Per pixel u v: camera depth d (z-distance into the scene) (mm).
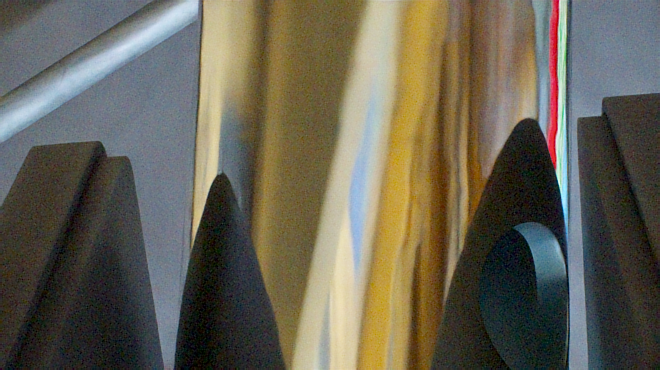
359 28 127
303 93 127
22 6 482
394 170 124
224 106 131
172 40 478
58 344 104
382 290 122
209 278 128
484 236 125
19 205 121
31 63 479
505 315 143
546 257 133
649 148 119
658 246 105
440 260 123
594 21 474
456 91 127
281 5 130
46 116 476
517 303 142
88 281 114
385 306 121
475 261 124
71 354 107
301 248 123
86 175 126
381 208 123
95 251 117
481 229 125
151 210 469
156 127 474
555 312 134
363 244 123
